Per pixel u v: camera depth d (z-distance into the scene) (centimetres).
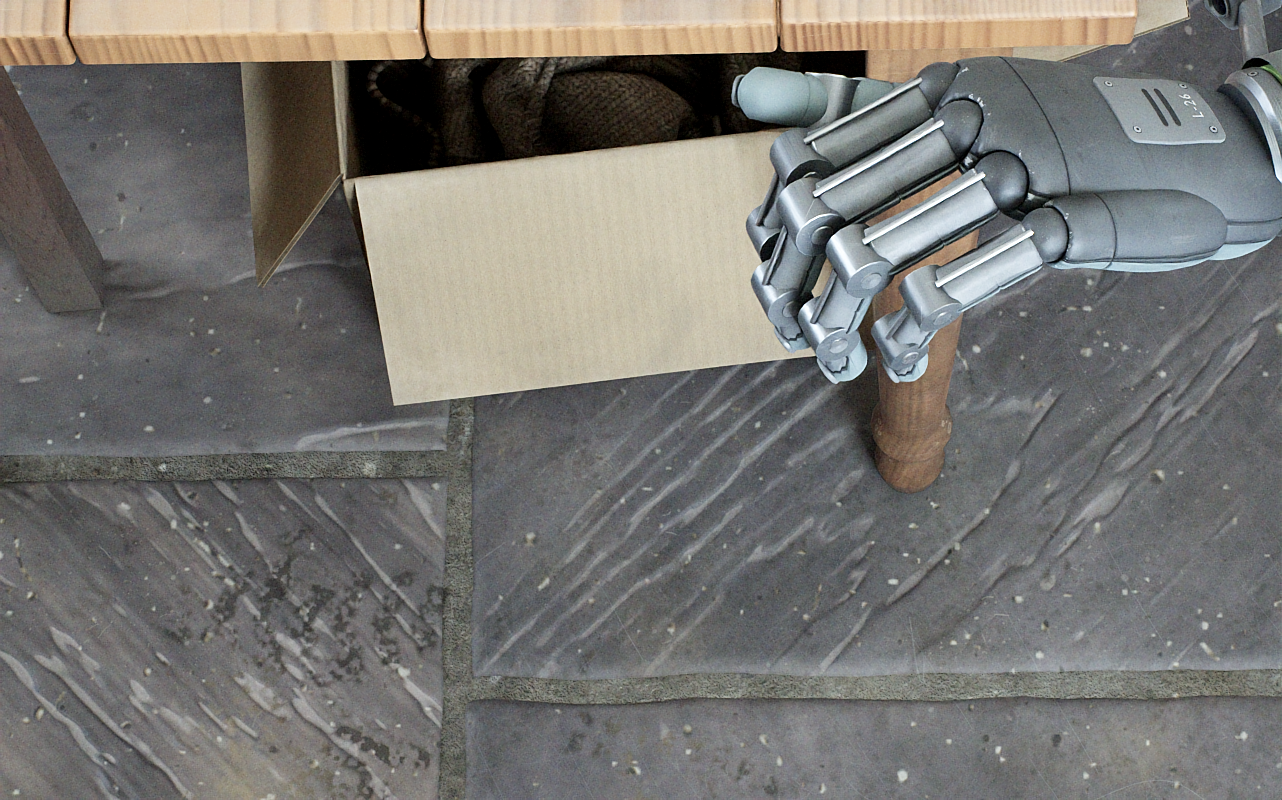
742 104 129.4
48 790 218.7
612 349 212.1
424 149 215.0
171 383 227.2
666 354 212.6
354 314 228.2
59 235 218.5
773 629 220.0
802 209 126.4
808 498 222.7
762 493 223.0
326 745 218.8
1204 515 221.2
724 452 224.0
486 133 216.0
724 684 219.3
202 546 223.5
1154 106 128.6
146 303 229.1
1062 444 223.1
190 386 227.1
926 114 128.0
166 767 218.8
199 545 223.5
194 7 151.8
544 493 223.6
